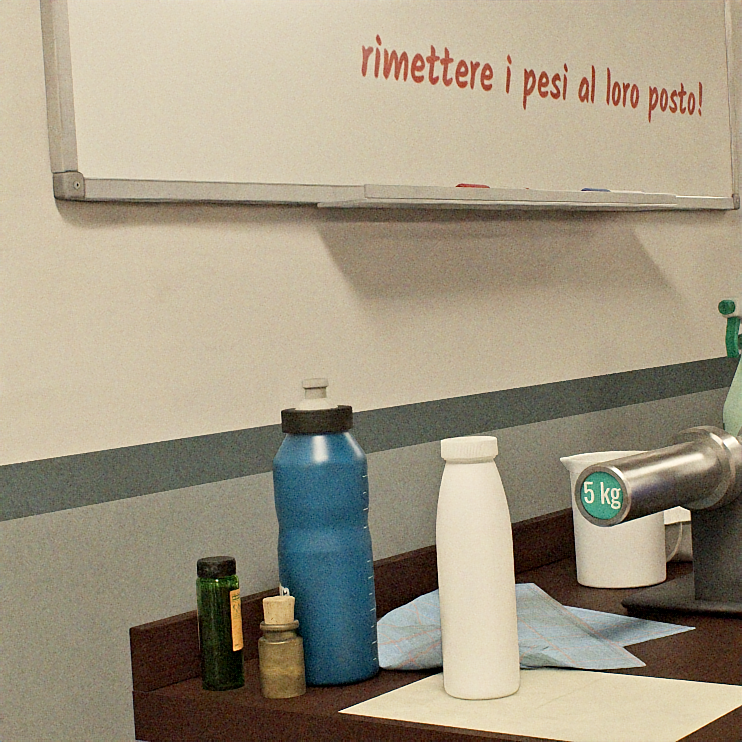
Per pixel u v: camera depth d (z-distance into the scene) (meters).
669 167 2.050
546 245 1.834
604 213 1.941
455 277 1.689
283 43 1.457
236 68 1.407
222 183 1.386
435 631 1.416
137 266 1.325
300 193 1.468
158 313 1.343
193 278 1.377
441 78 1.653
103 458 1.291
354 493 1.288
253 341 1.437
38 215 1.243
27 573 1.227
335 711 1.211
